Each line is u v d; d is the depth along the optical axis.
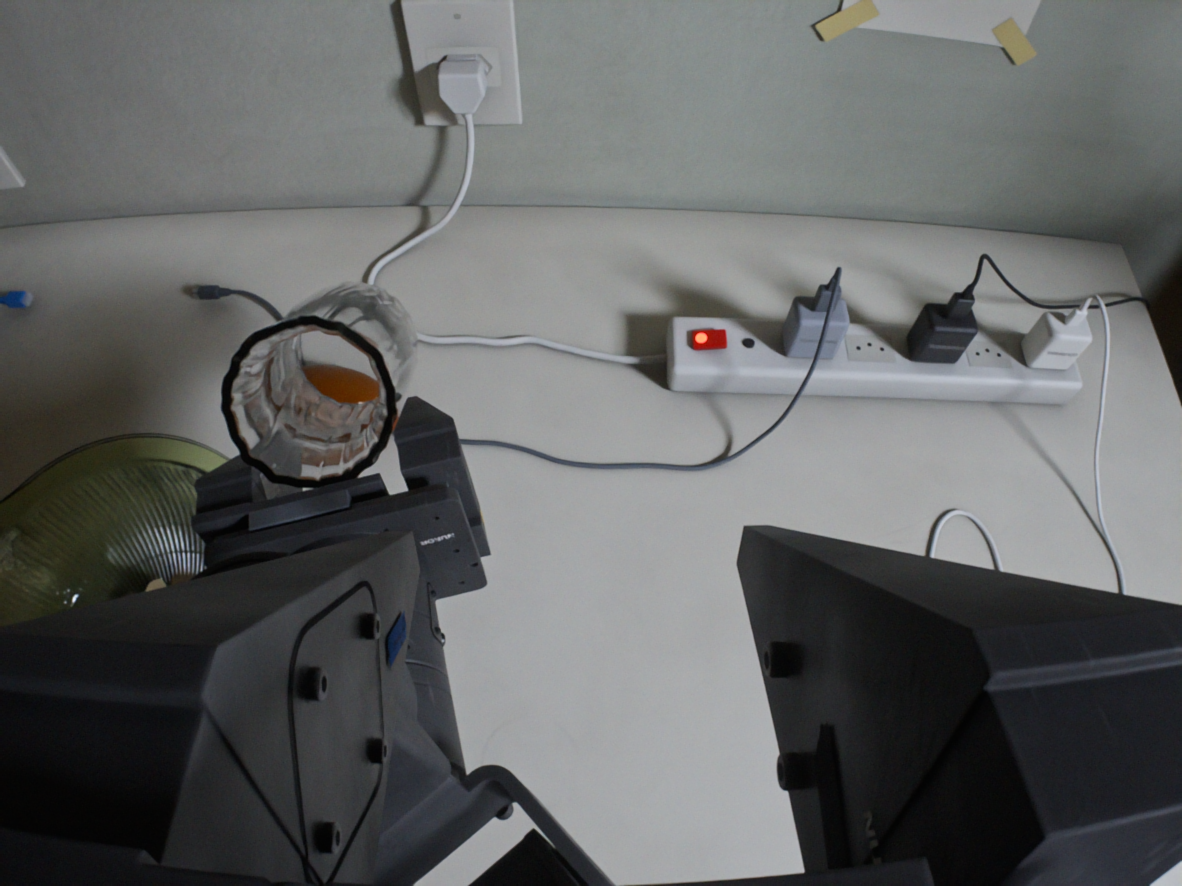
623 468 0.576
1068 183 0.646
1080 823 0.051
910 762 0.075
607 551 0.549
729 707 0.499
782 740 0.123
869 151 0.637
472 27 0.535
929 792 0.071
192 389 0.609
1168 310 0.797
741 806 0.470
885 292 0.656
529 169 0.673
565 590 0.536
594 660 0.514
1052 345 0.549
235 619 0.072
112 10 0.508
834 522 0.559
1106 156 0.611
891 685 0.080
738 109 0.607
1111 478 0.574
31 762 0.053
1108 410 0.604
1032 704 0.060
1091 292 0.662
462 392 0.608
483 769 0.238
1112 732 0.057
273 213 0.698
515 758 0.484
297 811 0.078
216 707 0.060
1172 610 0.064
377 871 0.223
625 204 0.710
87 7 0.502
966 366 0.582
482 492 0.569
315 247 0.677
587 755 0.485
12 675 0.057
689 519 0.560
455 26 0.534
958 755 0.065
